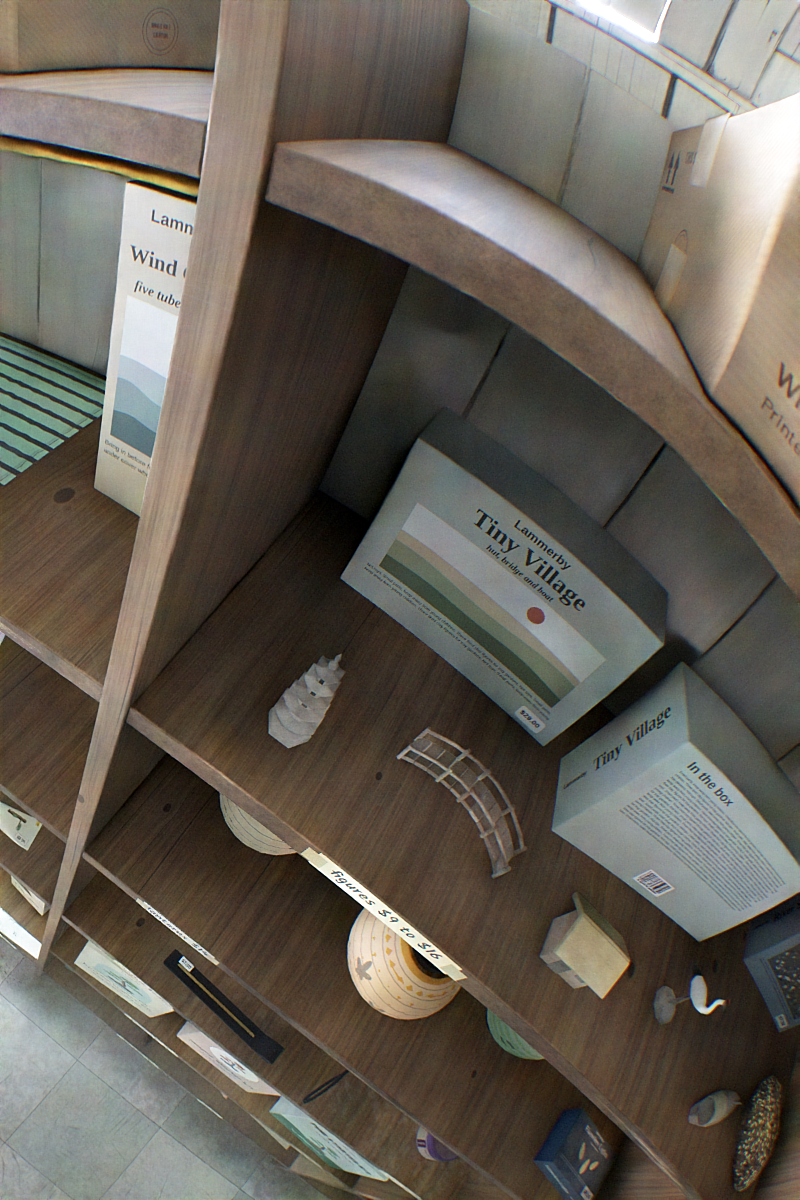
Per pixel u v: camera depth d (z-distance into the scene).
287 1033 0.931
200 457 0.247
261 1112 1.184
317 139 0.141
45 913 1.387
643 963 0.333
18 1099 1.655
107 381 0.430
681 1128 0.264
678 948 0.332
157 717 0.430
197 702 0.435
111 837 0.729
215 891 0.698
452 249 0.119
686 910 0.324
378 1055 0.608
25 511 0.515
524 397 0.331
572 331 0.108
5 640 0.847
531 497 0.329
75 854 0.744
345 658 0.450
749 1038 0.278
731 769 0.239
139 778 0.720
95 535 0.503
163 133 0.147
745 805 0.232
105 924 1.020
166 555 0.303
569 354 0.114
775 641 0.242
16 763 0.770
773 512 0.079
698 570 0.287
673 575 0.310
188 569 0.340
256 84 0.113
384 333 0.380
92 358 0.600
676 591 0.314
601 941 0.303
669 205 0.096
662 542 0.304
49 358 0.620
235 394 0.233
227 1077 1.221
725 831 0.257
